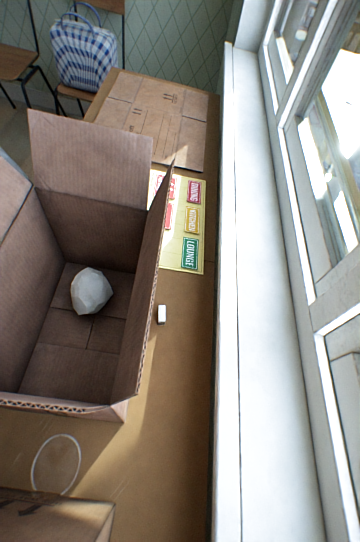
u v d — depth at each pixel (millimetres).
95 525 299
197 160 905
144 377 534
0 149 1361
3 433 449
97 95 1018
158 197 394
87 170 434
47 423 467
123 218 486
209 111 1106
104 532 320
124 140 416
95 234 531
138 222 491
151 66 1826
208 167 915
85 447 459
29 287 472
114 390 293
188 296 645
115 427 482
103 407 281
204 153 952
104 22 1662
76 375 506
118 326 573
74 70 1445
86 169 433
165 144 919
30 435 454
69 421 474
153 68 1834
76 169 433
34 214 458
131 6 1588
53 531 261
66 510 341
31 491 407
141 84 1102
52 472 434
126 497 435
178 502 444
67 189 447
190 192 828
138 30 1676
